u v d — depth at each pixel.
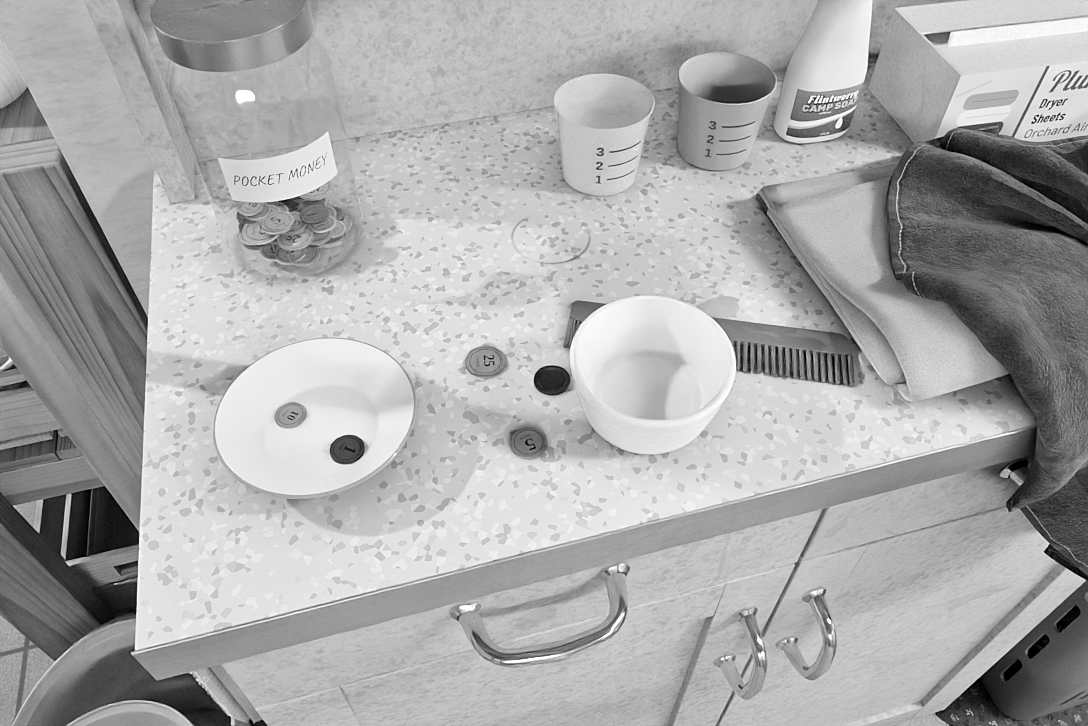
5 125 0.670
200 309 0.537
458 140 0.657
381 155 0.644
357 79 0.624
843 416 0.481
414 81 0.637
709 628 0.657
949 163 0.559
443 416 0.481
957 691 1.090
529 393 0.492
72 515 1.262
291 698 0.544
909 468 0.471
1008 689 1.204
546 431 0.474
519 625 0.552
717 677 0.758
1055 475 0.485
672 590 0.578
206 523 0.436
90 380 0.808
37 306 0.729
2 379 0.848
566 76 0.670
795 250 0.557
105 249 0.709
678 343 0.489
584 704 0.738
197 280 0.554
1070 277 0.505
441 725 0.678
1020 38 0.622
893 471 0.468
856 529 0.587
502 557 0.423
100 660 1.074
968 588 0.791
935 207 0.558
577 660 0.652
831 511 0.552
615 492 0.448
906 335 0.481
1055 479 0.489
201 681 0.836
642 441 0.443
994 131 0.624
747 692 0.667
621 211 0.601
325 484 0.431
